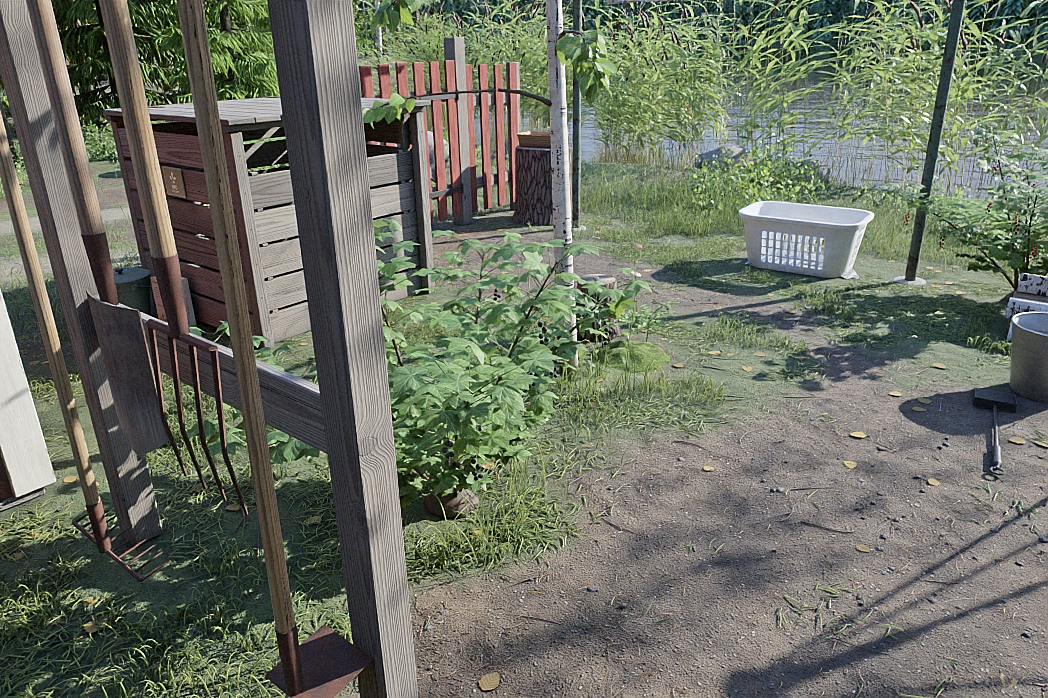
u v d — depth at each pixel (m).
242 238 2.755
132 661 1.443
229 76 8.995
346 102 0.891
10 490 1.928
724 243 4.167
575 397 2.461
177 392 1.158
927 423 2.257
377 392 1.033
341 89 0.882
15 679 1.410
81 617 1.559
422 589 1.620
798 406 2.375
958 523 1.797
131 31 0.960
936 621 1.498
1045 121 6.582
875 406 2.377
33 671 1.420
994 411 2.291
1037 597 1.554
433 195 4.574
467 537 1.790
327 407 1.038
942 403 2.381
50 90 1.114
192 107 3.131
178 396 1.160
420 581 1.645
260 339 1.685
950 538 1.743
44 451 1.953
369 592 1.119
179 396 1.161
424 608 1.559
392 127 3.379
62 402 1.504
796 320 3.101
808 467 2.046
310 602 1.583
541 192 4.756
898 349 2.792
